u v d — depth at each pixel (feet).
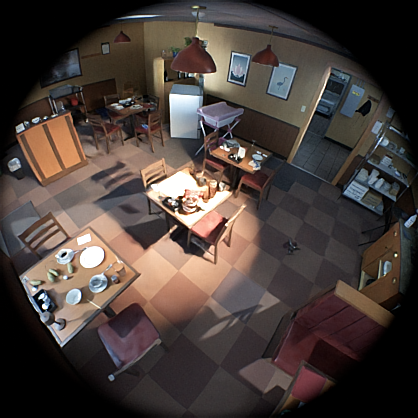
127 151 13.102
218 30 11.525
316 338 5.073
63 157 10.221
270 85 11.849
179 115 13.692
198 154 13.693
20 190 9.648
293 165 14.069
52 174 10.162
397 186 9.930
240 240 8.977
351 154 11.097
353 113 15.248
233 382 5.289
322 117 23.574
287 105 11.975
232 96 13.970
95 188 10.337
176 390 5.007
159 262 7.819
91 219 8.897
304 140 17.494
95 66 14.931
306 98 11.012
